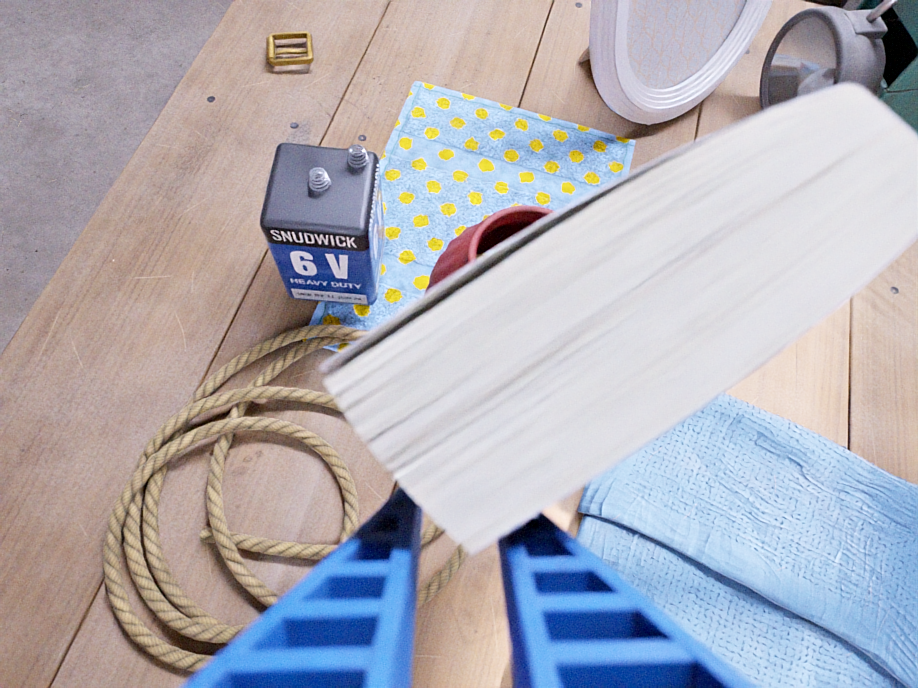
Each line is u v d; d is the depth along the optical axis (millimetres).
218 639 345
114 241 462
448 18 584
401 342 104
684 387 104
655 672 78
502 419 104
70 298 441
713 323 105
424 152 511
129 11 1649
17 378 415
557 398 104
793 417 443
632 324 105
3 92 1510
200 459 401
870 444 439
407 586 99
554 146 524
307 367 432
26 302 1292
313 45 558
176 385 420
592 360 104
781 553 393
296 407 420
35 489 387
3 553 371
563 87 559
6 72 1535
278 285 457
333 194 368
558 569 100
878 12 457
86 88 1534
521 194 501
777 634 378
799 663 371
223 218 477
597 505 394
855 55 461
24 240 1351
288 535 386
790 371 458
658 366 104
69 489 388
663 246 106
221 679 76
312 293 432
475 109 534
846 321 479
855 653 378
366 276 405
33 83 1528
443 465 103
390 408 104
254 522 388
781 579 386
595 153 525
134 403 413
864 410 449
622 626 90
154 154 497
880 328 479
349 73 547
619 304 105
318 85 539
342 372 104
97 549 375
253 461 403
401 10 584
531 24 589
